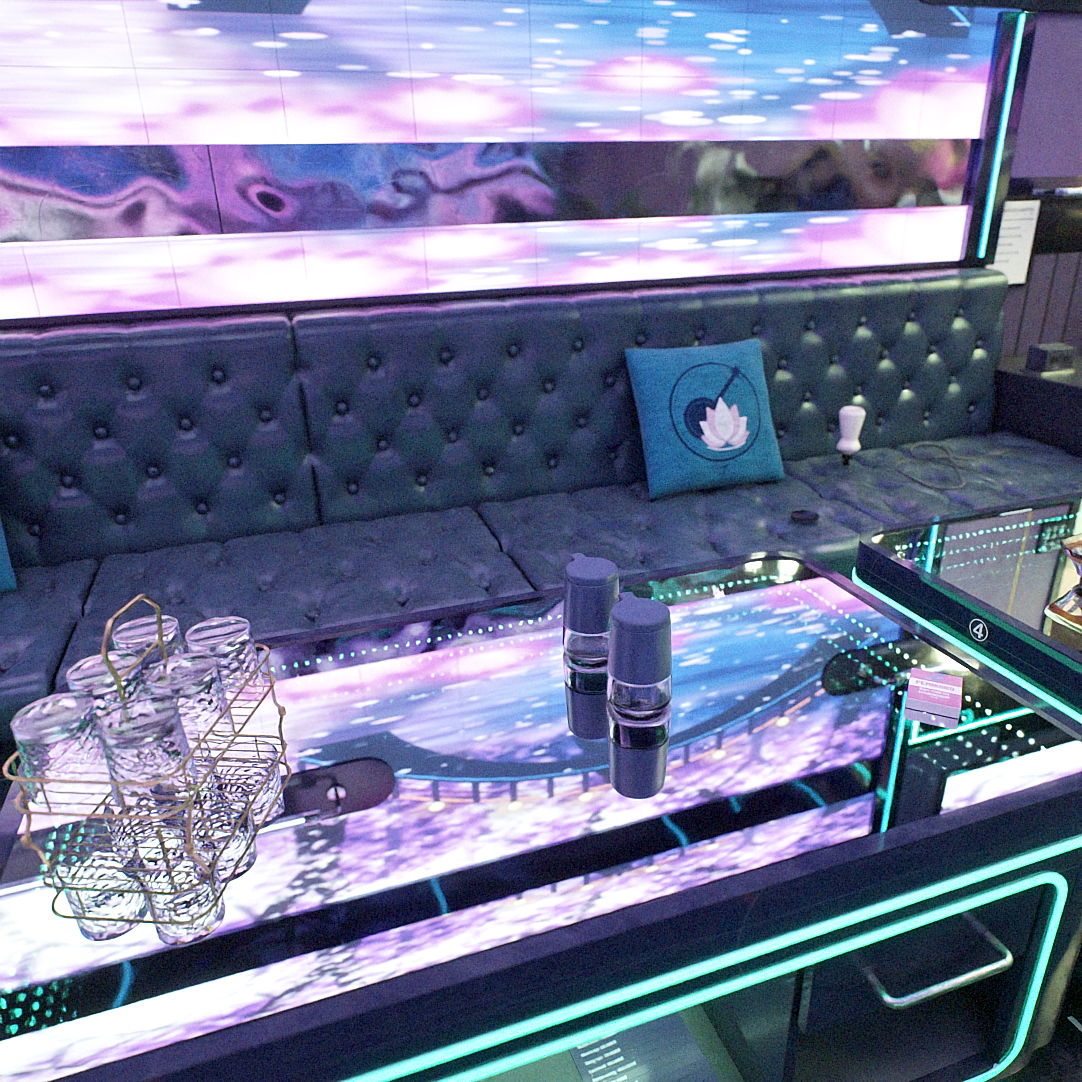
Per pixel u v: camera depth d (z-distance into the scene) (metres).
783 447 2.620
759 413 2.355
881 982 0.898
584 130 2.252
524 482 2.360
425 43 2.053
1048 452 2.585
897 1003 0.853
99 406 1.961
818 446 2.654
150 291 2.054
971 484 2.316
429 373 2.192
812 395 2.610
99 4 1.820
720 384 2.313
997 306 2.729
